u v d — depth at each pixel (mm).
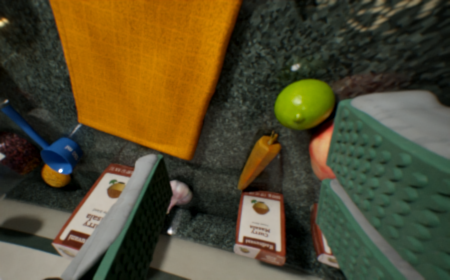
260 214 387
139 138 416
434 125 62
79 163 564
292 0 243
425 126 62
